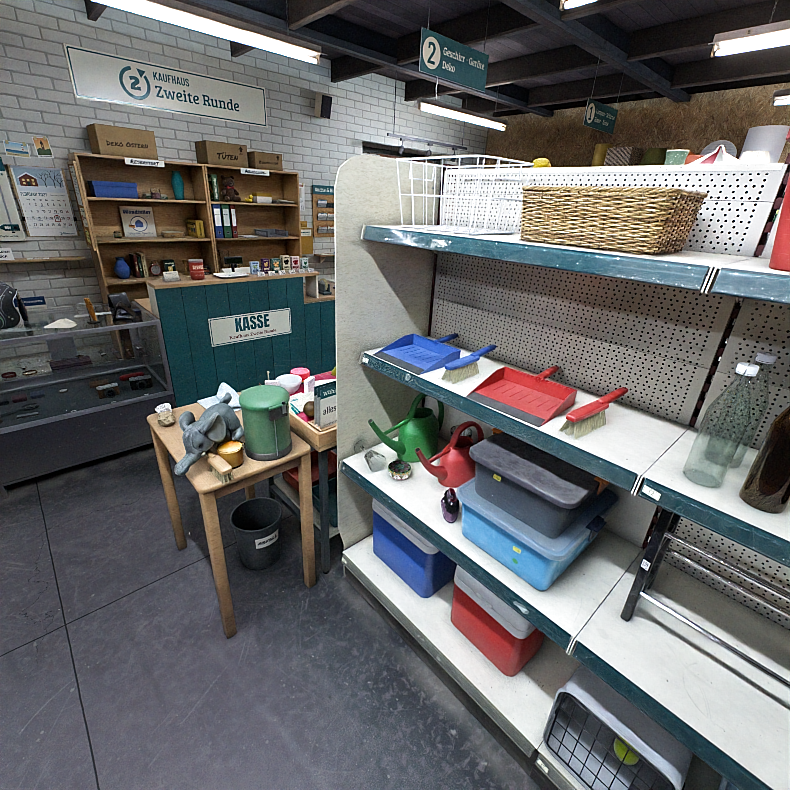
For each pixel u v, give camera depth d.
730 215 0.987
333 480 2.225
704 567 1.075
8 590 1.867
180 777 1.301
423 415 1.803
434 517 1.426
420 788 1.304
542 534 1.371
